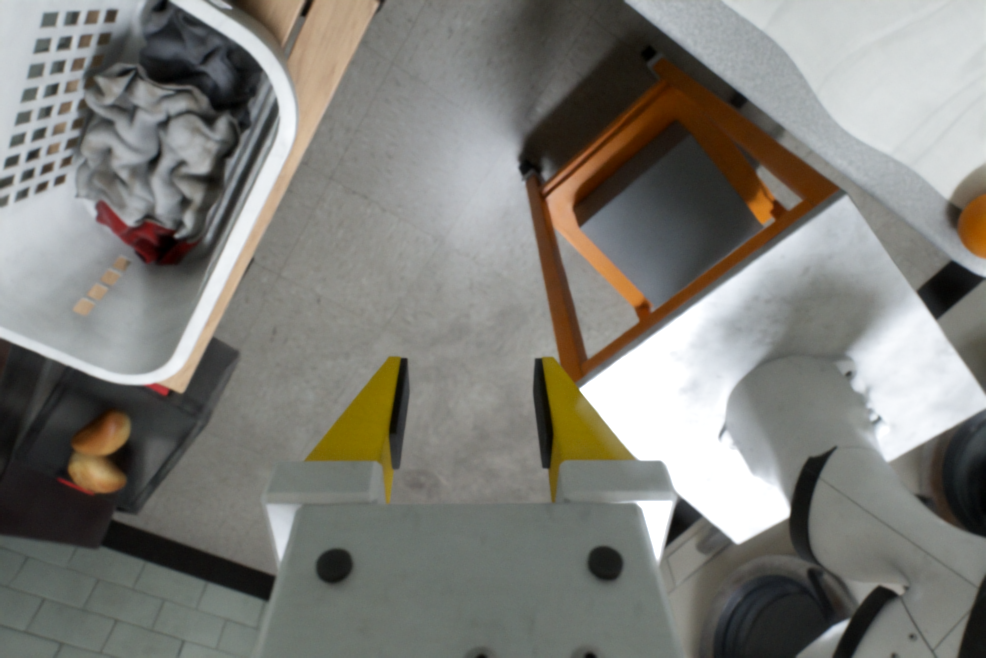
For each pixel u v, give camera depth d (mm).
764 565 1641
